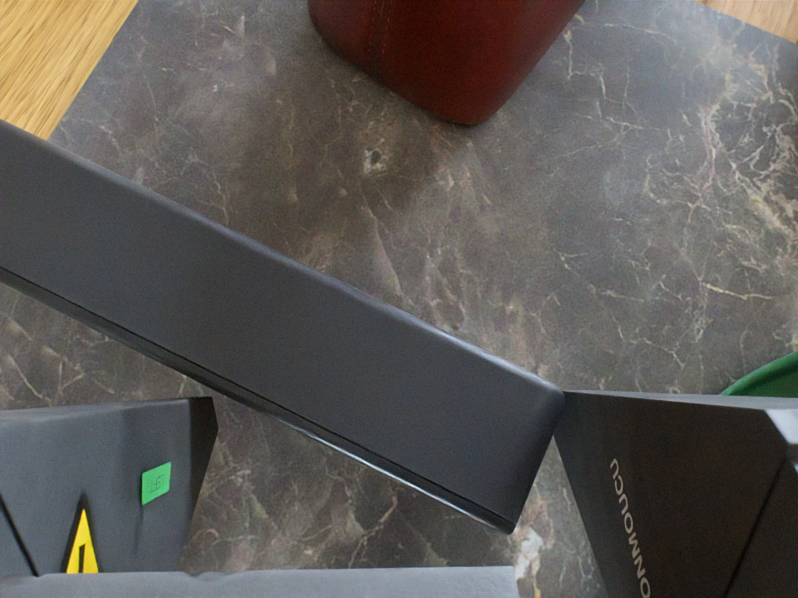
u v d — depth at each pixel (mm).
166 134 253
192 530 221
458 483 138
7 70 259
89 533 92
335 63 261
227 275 147
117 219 149
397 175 251
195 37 262
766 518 73
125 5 266
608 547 123
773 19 272
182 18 264
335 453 227
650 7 270
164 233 149
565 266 245
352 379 142
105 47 262
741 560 78
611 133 257
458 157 253
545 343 238
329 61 261
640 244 247
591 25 268
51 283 146
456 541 222
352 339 144
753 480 74
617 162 254
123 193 151
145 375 232
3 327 235
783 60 266
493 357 145
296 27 264
